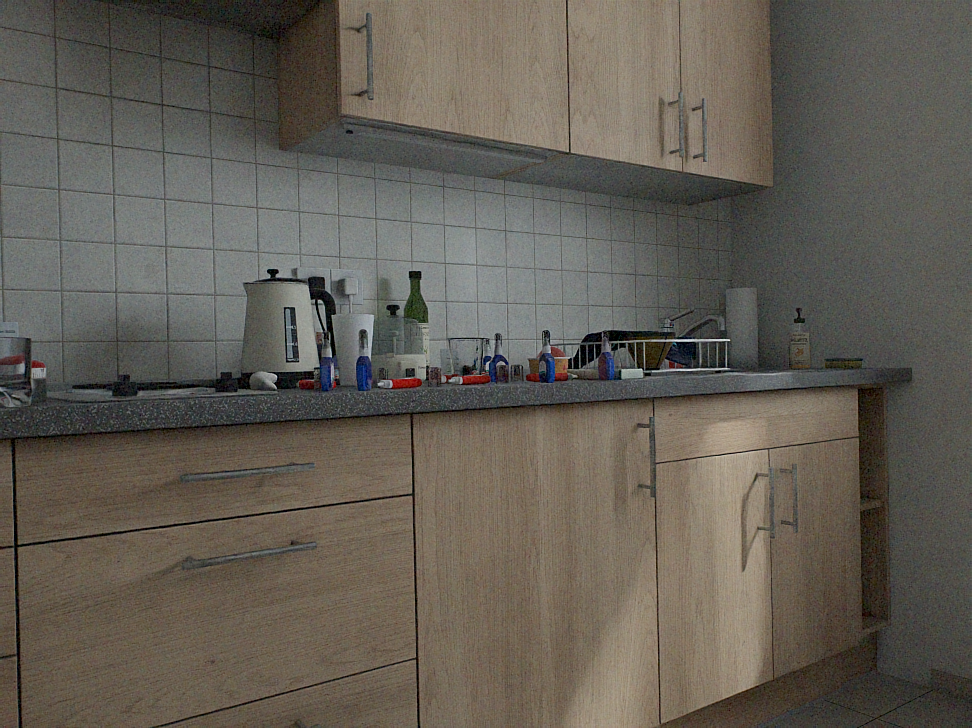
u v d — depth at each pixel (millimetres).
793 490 2004
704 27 2269
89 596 1127
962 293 2224
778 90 2672
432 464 1449
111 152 1683
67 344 1632
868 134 2429
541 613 1590
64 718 1108
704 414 1873
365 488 1373
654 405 1778
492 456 1525
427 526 1442
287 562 1292
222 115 1816
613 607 1702
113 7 1687
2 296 1568
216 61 1809
